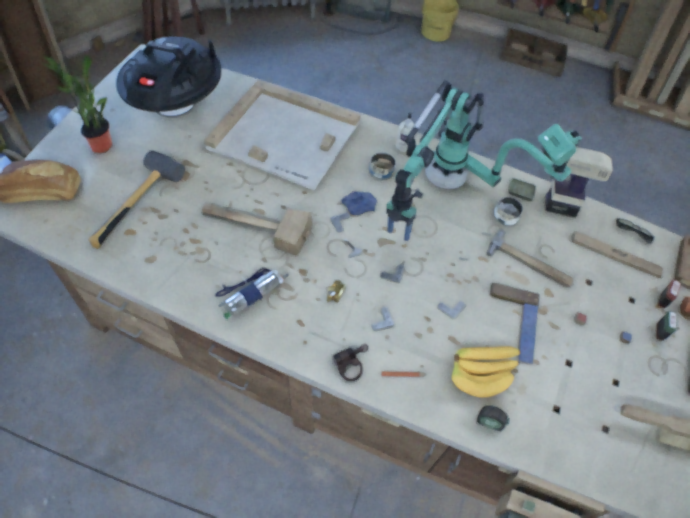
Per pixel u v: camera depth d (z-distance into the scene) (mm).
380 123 2037
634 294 1701
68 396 2338
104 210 1790
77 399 2333
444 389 1521
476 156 1973
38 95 3251
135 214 1786
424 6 3561
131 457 2219
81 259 1690
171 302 1626
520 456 1429
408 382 1528
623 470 1411
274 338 1581
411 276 1703
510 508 1360
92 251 1707
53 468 2173
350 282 1684
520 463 1419
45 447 2218
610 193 3061
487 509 2167
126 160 1905
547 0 3368
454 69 3553
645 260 1755
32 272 2650
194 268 1689
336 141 1956
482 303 1664
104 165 1891
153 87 1832
